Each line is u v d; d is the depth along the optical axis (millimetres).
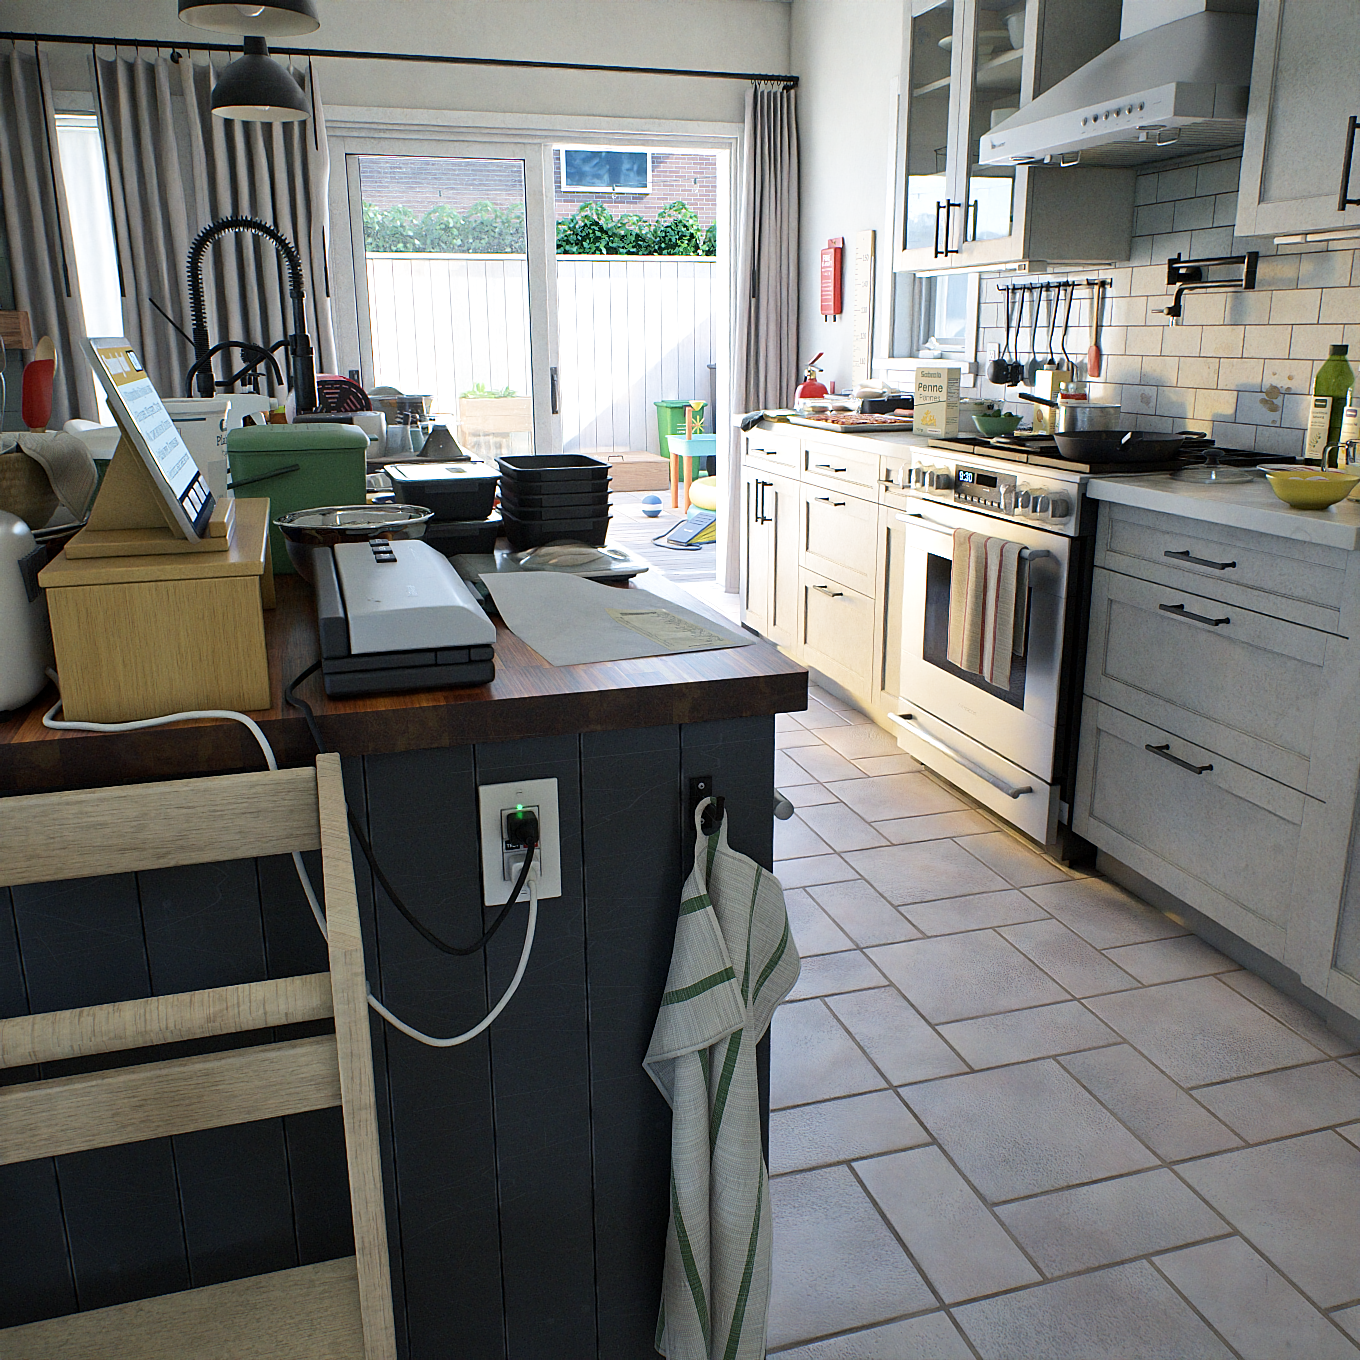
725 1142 1168
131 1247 1102
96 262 4932
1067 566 2679
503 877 1111
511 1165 1195
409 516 1571
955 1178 1848
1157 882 2572
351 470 1583
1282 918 2251
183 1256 1119
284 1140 1120
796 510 4286
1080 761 2798
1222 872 2393
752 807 1174
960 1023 2261
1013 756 2950
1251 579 2254
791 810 1302
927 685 3337
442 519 1644
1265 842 2275
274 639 1263
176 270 4933
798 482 4248
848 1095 2054
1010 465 2868
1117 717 2655
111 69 4742
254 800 945
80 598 962
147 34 4767
